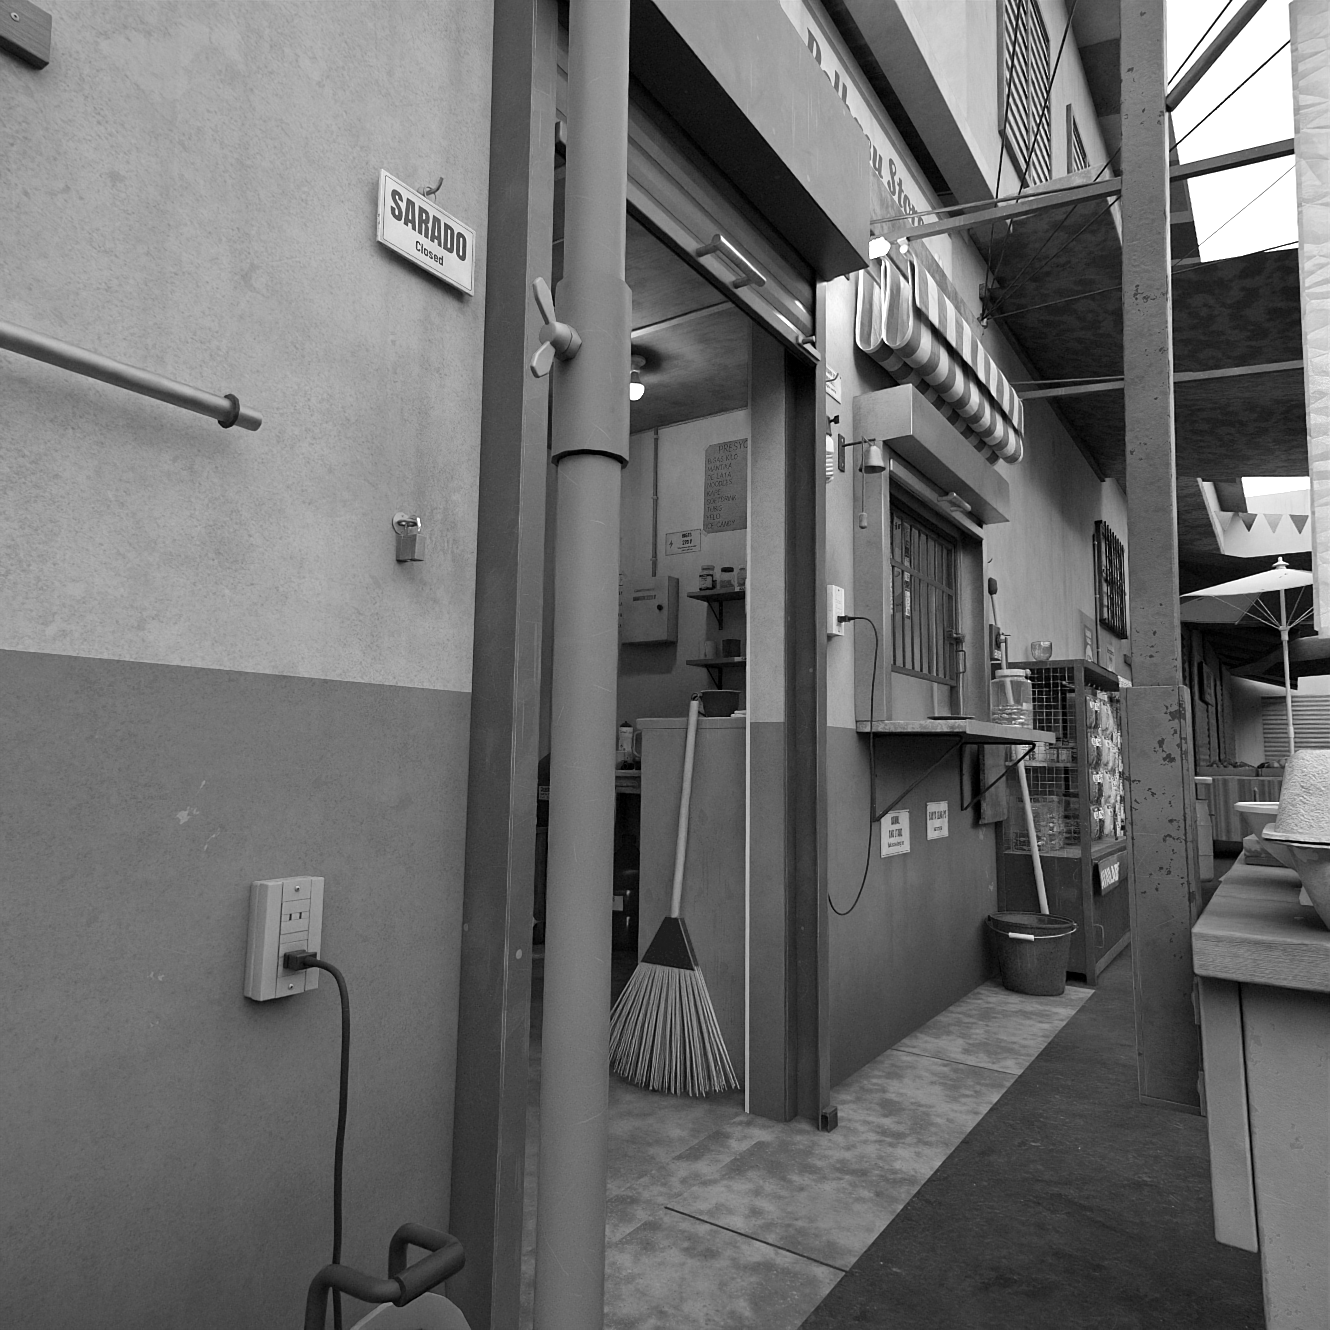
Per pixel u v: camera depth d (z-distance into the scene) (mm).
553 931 331
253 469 1068
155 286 987
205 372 1027
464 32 1394
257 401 1077
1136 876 439
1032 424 4594
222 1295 997
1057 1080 2381
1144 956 434
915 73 2815
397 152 1273
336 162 1188
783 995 2095
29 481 879
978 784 3443
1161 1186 1803
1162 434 455
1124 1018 2981
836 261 2194
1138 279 468
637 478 4454
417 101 1309
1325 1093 372
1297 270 3311
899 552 3662
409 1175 1204
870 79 3017
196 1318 973
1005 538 4033
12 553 864
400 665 1229
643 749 2535
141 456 965
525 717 1302
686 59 1579
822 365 2241
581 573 342
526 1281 1433
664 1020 2260
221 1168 1000
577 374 348
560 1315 314
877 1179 1795
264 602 1070
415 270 1288
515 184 1384
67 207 921
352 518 1178
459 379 1346
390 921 1196
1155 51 476
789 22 1891
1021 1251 1550
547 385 1378
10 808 853
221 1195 999
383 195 1224
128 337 961
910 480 2724
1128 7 485
